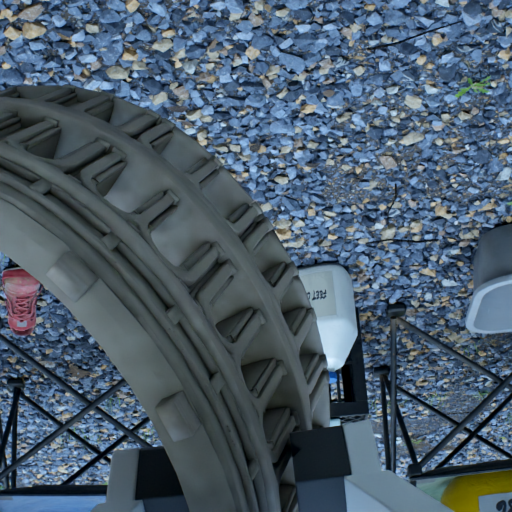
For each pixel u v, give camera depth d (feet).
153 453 0.572
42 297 7.757
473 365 8.121
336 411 7.942
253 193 6.499
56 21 4.787
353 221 6.937
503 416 11.993
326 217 6.879
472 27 5.039
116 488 0.544
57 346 8.777
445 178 6.422
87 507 8.661
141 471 0.557
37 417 10.725
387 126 5.900
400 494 0.508
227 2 4.754
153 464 0.562
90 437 11.508
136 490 0.541
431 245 7.422
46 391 9.862
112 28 4.861
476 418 11.867
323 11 4.884
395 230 7.081
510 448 13.579
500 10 4.911
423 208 6.864
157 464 0.562
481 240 7.230
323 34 5.059
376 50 5.190
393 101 5.646
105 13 4.776
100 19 4.791
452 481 8.481
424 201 6.760
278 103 5.560
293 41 5.086
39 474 13.157
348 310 7.363
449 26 5.035
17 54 4.973
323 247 7.316
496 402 11.311
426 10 4.894
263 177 6.326
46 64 5.053
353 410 7.943
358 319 8.285
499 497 8.150
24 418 10.717
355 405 7.961
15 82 5.176
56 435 7.651
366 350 9.309
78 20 4.828
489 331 7.658
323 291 7.360
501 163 6.373
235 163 6.140
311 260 7.472
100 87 5.306
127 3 4.705
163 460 0.564
